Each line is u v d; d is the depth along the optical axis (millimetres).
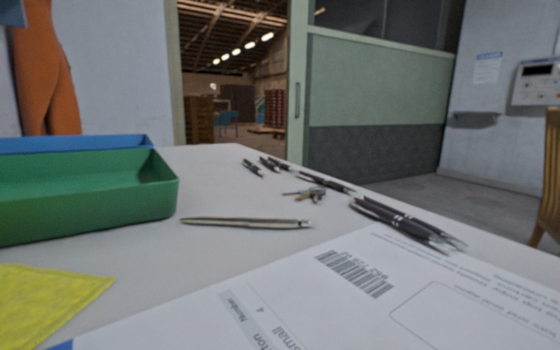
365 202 319
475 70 3777
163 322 149
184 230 265
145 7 2007
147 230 264
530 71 3165
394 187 3618
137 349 133
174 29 2131
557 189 1634
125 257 216
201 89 45342
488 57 3628
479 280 191
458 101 4012
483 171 3813
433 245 240
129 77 2051
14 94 1008
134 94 2091
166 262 210
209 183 428
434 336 143
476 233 270
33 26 976
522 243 2139
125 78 2040
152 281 187
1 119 883
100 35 1912
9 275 183
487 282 189
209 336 141
